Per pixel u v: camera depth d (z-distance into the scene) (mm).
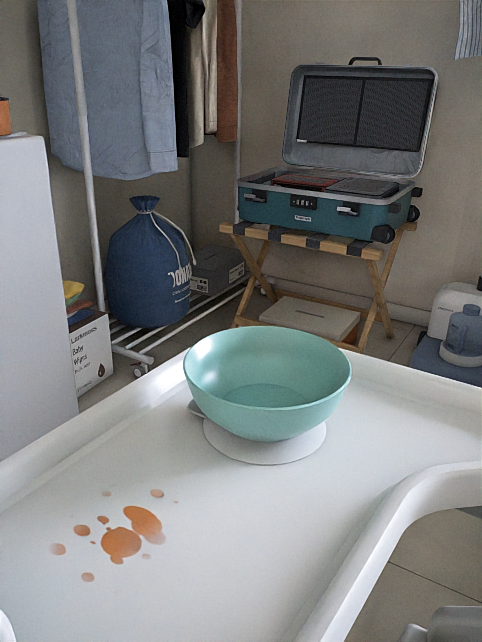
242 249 2091
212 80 1783
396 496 343
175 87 1729
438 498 368
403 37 2034
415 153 2060
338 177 2145
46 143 1971
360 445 417
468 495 373
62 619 285
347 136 2163
